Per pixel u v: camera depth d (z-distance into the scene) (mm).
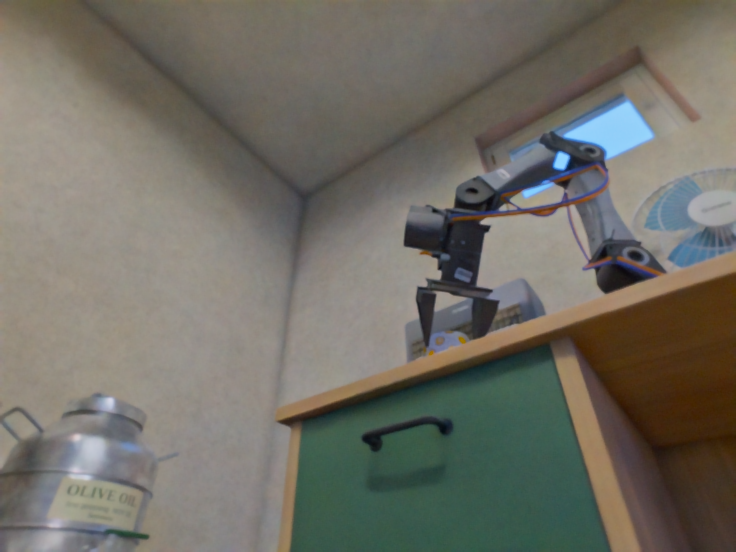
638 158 1234
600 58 1536
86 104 1442
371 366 1438
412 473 556
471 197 756
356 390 657
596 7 1643
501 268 1325
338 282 1781
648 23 1484
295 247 2109
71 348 1123
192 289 1511
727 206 746
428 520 513
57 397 1057
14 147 1199
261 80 1848
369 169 2096
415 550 504
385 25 1684
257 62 1789
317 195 2278
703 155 1123
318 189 2306
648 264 640
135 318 1298
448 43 1739
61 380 1077
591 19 1675
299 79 1847
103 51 1588
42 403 1027
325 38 1719
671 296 468
